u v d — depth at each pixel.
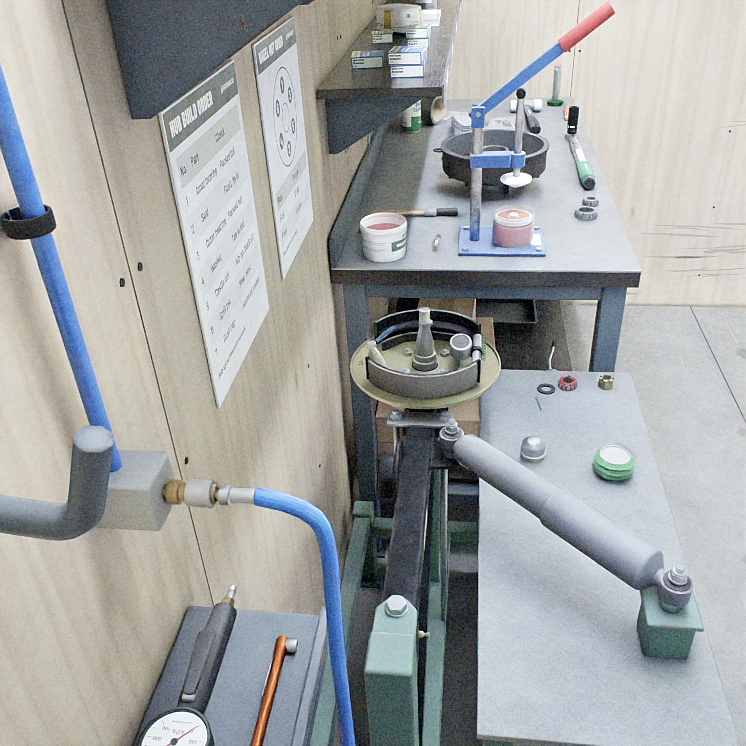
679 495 2.254
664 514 1.258
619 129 2.850
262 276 1.100
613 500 1.292
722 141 2.826
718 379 2.750
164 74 0.648
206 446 0.898
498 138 2.061
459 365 1.425
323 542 0.623
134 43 0.637
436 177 2.088
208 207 0.869
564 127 2.433
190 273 0.827
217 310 0.910
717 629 1.853
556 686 1.002
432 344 1.425
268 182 1.135
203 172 0.850
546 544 1.216
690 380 2.754
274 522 1.228
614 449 1.345
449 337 1.491
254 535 1.113
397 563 1.087
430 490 1.412
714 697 0.978
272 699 0.735
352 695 1.753
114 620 0.674
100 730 0.654
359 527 1.865
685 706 0.969
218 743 0.709
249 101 1.029
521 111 1.522
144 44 0.636
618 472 1.313
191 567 0.860
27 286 0.528
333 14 1.601
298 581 1.418
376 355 1.417
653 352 2.926
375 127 1.543
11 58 0.502
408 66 1.477
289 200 1.248
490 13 2.686
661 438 2.483
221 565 0.966
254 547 1.115
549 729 0.953
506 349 2.517
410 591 1.043
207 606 0.918
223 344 0.935
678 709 0.966
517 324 2.576
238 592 1.042
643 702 0.977
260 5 0.607
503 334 2.601
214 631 0.782
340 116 1.540
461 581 2.021
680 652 1.017
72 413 0.593
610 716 0.963
